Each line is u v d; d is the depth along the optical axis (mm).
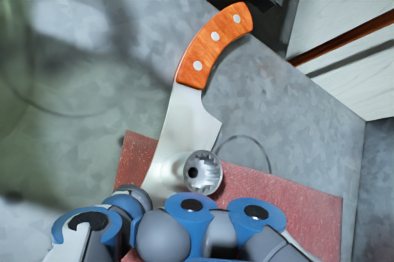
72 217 110
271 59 305
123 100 214
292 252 84
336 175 331
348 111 364
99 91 206
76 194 188
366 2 488
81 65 203
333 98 352
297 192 289
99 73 208
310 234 289
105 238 101
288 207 279
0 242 163
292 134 303
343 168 340
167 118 223
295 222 281
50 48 194
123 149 205
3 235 165
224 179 246
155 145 218
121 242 112
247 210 104
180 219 97
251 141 272
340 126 350
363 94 410
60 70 195
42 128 184
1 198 167
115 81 213
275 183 275
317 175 314
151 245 92
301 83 325
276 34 558
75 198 187
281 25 571
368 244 311
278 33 562
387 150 339
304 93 325
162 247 92
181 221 96
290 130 303
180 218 97
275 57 309
